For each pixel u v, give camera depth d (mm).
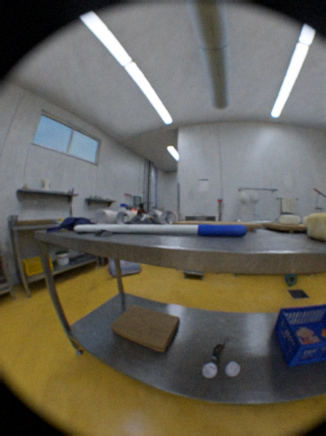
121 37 505
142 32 499
